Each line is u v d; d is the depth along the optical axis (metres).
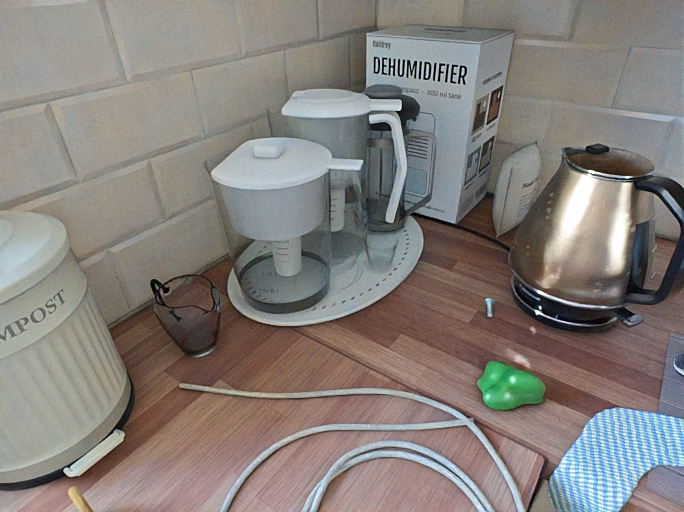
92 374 0.461
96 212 0.590
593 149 0.567
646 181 0.515
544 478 0.496
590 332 0.636
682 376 0.558
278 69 0.774
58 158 0.531
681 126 0.748
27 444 0.431
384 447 0.492
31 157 0.508
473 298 0.705
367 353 0.610
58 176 0.538
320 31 0.832
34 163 0.512
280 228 0.585
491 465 0.472
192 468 0.476
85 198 0.573
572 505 0.479
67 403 0.440
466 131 0.791
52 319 0.405
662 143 0.775
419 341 0.627
